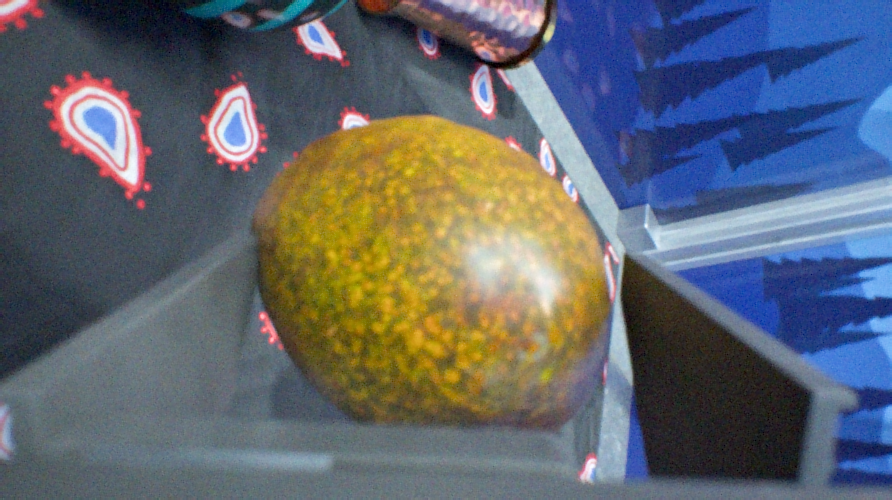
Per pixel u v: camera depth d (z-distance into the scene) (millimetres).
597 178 739
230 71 335
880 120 608
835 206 670
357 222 125
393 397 122
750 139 658
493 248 118
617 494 53
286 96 368
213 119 323
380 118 435
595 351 132
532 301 118
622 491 54
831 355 602
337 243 126
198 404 108
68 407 68
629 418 673
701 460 99
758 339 88
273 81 363
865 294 623
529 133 616
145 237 283
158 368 90
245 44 352
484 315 115
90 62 279
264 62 360
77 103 270
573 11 607
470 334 116
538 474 64
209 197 313
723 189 712
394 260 119
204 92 320
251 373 312
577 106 683
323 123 389
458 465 64
